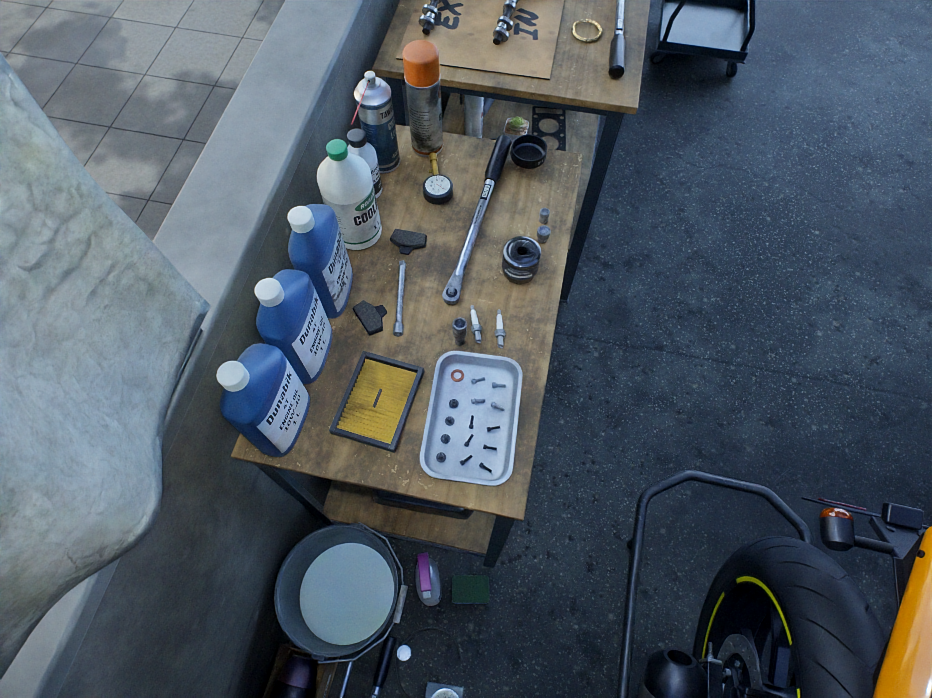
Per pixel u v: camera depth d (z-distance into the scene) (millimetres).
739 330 1871
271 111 1046
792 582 1028
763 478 1659
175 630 927
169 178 2150
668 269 1975
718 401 1763
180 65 2420
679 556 1565
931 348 1843
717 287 1943
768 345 1847
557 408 1752
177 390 807
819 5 2596
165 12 2570
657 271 1971
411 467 901
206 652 1055
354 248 1073
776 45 2479
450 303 1023
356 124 1303
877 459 1684
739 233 2042
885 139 2240
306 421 934
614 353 1834
